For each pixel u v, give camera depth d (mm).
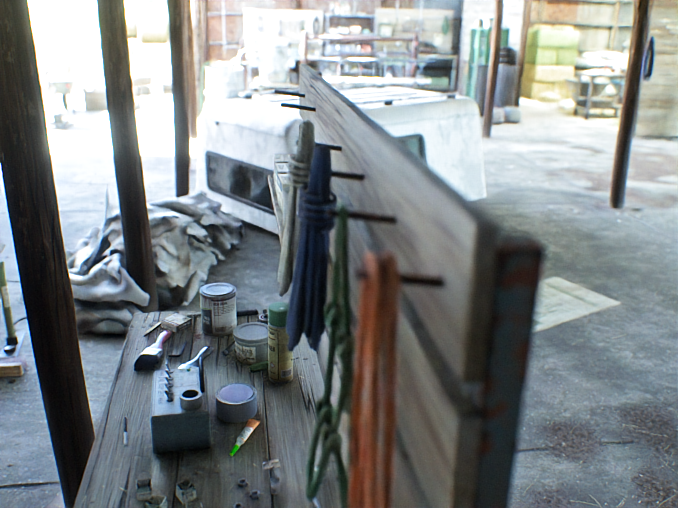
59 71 14085
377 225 939
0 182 7040
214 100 10401
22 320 4032
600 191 7291
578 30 15370
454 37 15023
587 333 4057
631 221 6271
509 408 613
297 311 1041
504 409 612
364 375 696
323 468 899
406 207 775
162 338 2013
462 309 589
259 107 5614
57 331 2230
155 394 1567
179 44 5405
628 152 6464
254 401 1658
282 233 1532
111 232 4652
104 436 1576
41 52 13896
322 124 1505
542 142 9932
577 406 3301
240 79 10415
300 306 1041
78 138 9377
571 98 15021
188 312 2220
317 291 1024
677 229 6074
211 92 10391
